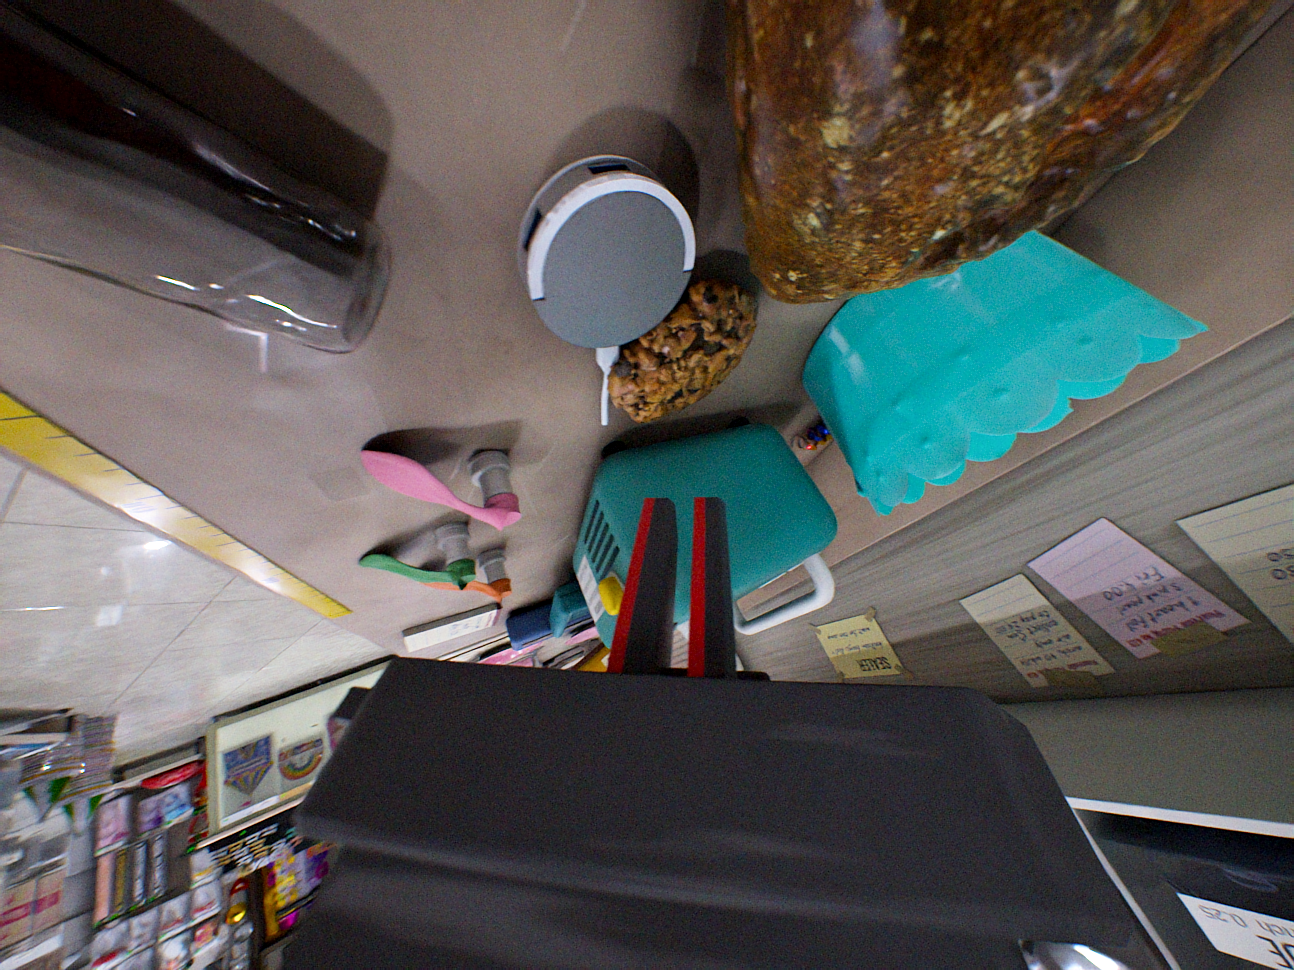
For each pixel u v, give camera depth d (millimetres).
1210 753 225
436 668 60
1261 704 237
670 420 277
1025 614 368
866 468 259
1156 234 234
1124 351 164
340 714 68
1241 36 64
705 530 98
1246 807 186
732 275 183
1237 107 197
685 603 218
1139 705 295
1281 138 189
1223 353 224
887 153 82
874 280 128
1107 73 62
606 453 267
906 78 69
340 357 136
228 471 154
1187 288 229
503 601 483
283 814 2759
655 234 130
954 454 199
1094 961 288
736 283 189
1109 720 297
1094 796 241
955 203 90
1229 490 245
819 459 524
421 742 51
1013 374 181
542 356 177
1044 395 174
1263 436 228
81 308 93
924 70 68
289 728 2991
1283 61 182
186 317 105
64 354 99
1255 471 234
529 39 89
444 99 91
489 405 189
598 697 54
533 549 376
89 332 98
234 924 2904
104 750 2040
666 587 88
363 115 88
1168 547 276
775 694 51
